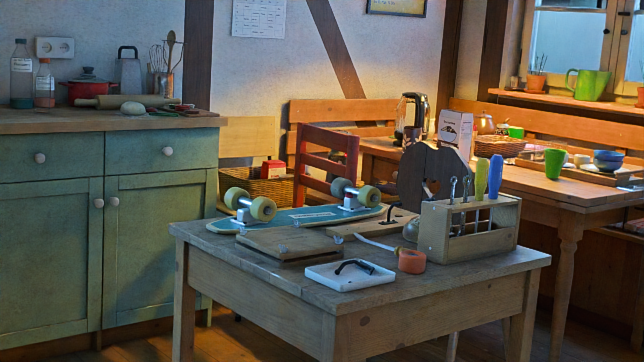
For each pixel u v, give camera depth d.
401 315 1.632
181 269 1.942
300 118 3.910
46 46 3.094
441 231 1.748
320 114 3.987
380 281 1.591
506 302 1.863
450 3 4.500
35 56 3.074
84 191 2.803
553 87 4.270
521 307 1.907
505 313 1.869
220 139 3.600
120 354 2.970
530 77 4.168
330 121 4.039
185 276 1.944
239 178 3.387
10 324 2.732
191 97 3.548
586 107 4.015
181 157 3.028
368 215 2.136
